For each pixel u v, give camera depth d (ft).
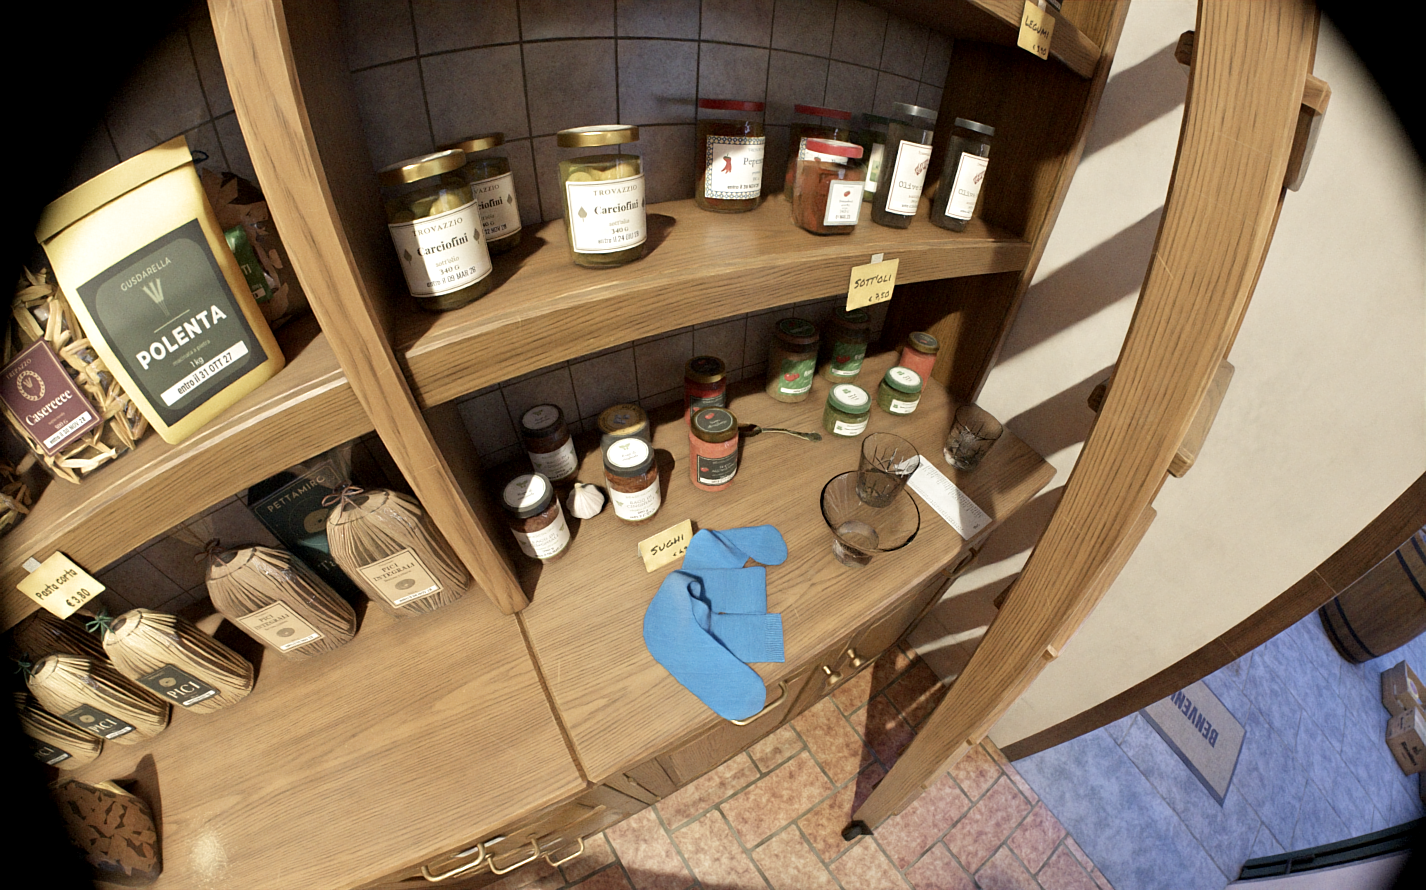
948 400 2.789
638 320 1.149
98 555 0.507
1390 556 3.624
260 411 0.700
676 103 1.408
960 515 2.130
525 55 1.023
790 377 2.455
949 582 3.399
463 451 1.536
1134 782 3.604
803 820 3.533
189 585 1.318
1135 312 0.710
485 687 1.424
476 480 1.617
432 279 0.881
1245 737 3.755
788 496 2.133
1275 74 0.282
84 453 0.485
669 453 2.266
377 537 1.230
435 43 0.847
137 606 1.136
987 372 2.588
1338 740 3.422
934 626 4.293
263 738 1.106
